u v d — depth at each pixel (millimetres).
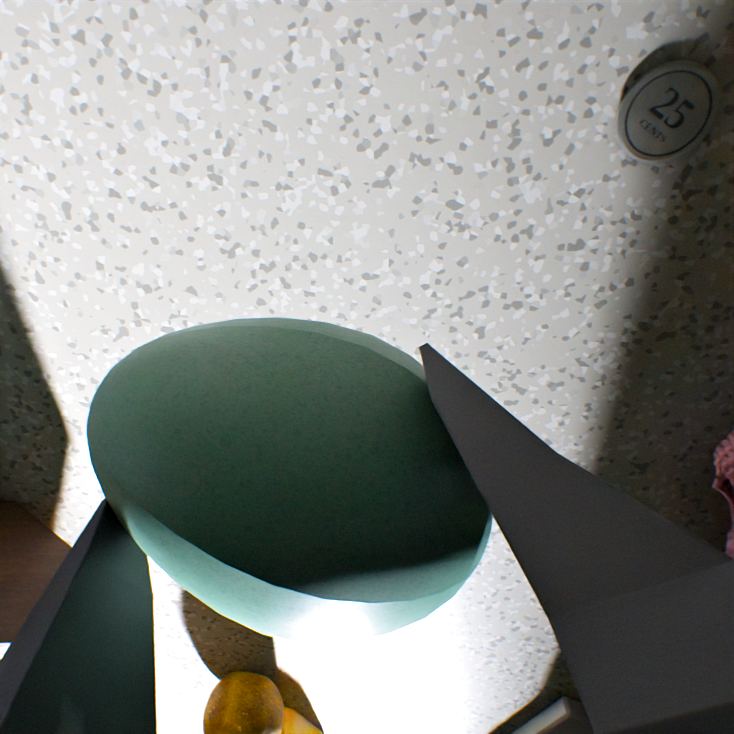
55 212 196
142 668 122
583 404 223
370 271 200
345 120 175
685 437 229
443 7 159
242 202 190
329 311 209
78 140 183
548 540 68
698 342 207
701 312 201
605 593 61
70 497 266
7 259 206
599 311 203
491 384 221
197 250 200
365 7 160
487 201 185
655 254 191
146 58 170
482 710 337
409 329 211
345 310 208
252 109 175
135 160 185
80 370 229
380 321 210
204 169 185
